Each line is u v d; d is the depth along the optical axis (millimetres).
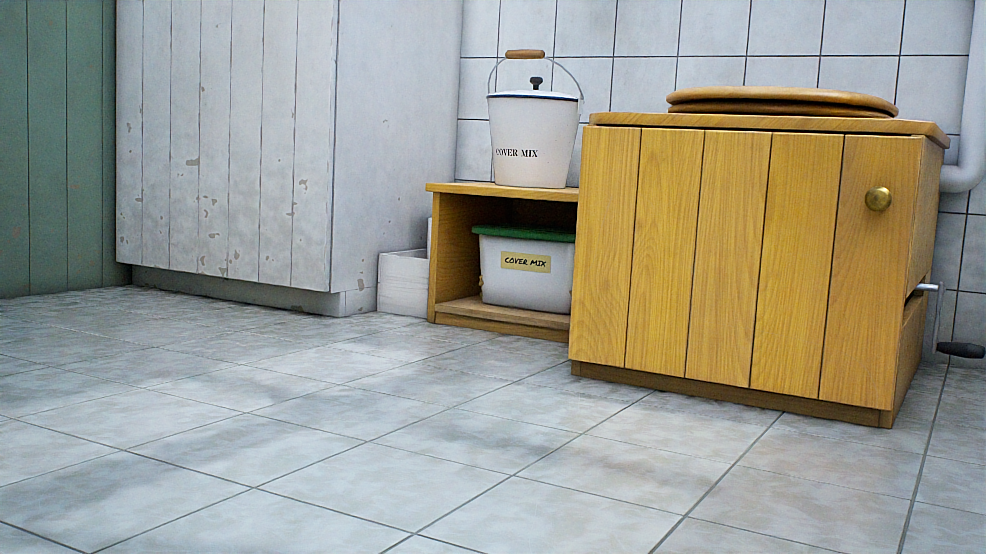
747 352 1377
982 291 1768
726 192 1371
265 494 939
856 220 1287
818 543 888
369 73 1956
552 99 1897
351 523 877
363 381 1425
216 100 2003
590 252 1484
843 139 1286
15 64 1939
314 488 963
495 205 2135
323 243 1895
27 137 1982
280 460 1044
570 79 2139
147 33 2086
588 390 1444
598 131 1459
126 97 2137
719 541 881
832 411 1344
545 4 2152
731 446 1188
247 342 1663
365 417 1231
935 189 1623
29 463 991
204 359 1515
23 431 1096
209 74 2006
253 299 2069
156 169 2110
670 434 1228
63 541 804
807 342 1333
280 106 1918
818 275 1318
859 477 1092
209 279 2129
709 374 1408
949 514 984
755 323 1368
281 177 1934
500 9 2210
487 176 2267
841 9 1845
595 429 1233
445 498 955
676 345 1429
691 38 1995
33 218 2015
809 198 1314
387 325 1902
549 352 1718
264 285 2049
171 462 1018
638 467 1086
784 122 1329
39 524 836
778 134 1327
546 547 846
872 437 1264
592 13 2099
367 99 1960
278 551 807
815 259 1318
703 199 1388
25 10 1945
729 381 1394
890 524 946
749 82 1944
